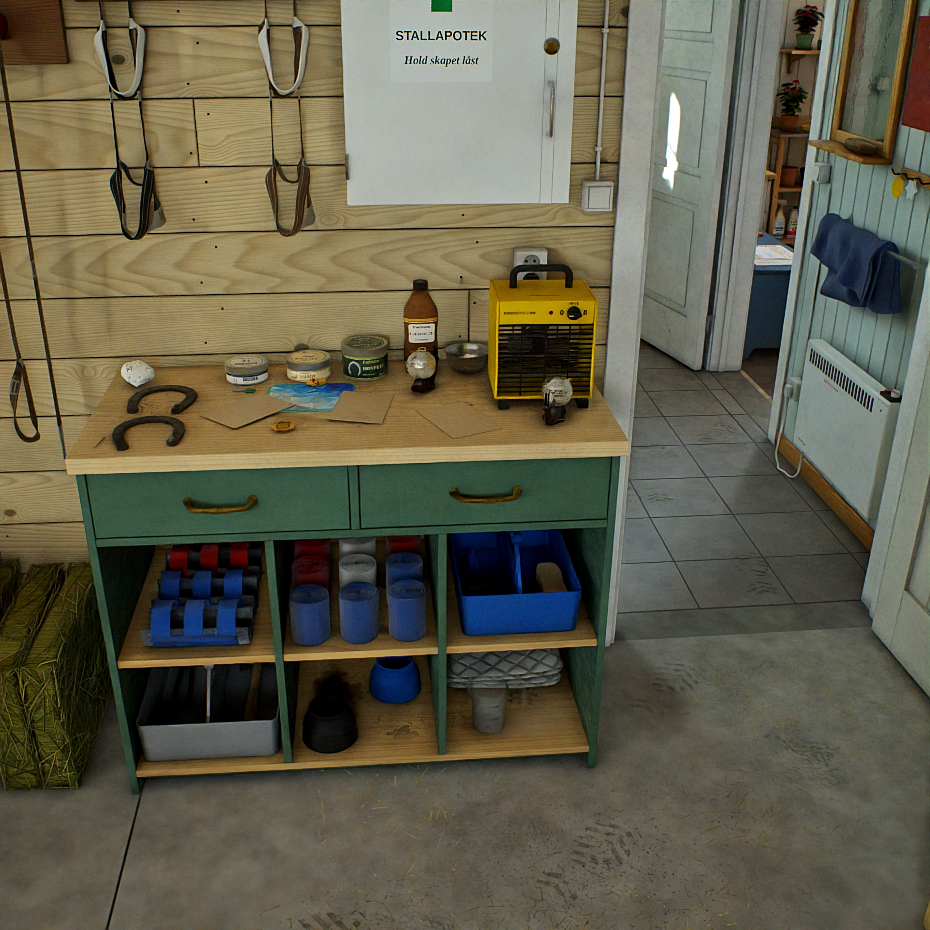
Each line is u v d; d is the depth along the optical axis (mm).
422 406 2193
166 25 2102
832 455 3445
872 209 3271
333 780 2376
